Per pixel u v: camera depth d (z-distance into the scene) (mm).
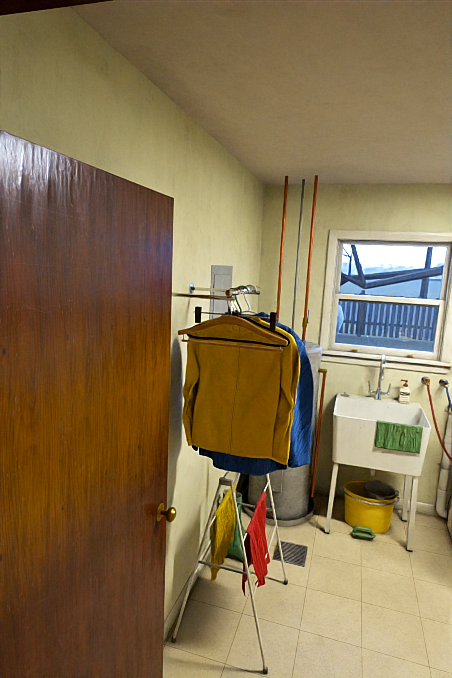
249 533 1959
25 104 964
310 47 1209
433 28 1090
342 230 3148
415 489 2774
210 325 1601
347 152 2267
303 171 2761
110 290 1103
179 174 1779
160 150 1599
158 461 1496
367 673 1978
